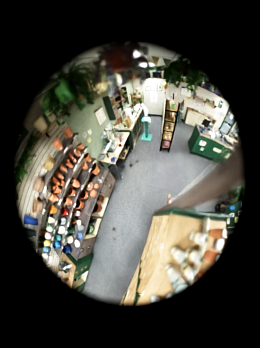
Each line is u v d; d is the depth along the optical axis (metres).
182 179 2.164
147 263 0.828
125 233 1.828
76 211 1.528
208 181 0.249
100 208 2.066
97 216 1.819
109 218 2.091
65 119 0.973
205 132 1.723
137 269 1.210
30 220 0.431
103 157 2.052
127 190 2.390
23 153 0.383
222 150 1.532
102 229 1.963
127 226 1.910
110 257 1.540
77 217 1.513
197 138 1.935
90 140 1.737
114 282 1.113
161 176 2.369
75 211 1.499
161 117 3.980
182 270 0.311
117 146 2.195
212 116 2.140
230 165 0.119
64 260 0.875
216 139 1.509
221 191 0.172
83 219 1.473
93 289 0.923
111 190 2.331
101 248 1.690
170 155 2.650
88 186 1.771
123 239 1.757
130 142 2.813
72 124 1.152
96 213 2.078
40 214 0.618
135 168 2.687
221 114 1.724
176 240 0.510
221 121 1.985
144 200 2.153
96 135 1.894
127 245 1.663
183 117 3.397
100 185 1.793
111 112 1.982
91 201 1.647
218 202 1.447
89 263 1.326
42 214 0.616
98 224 1.942
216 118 2.119
